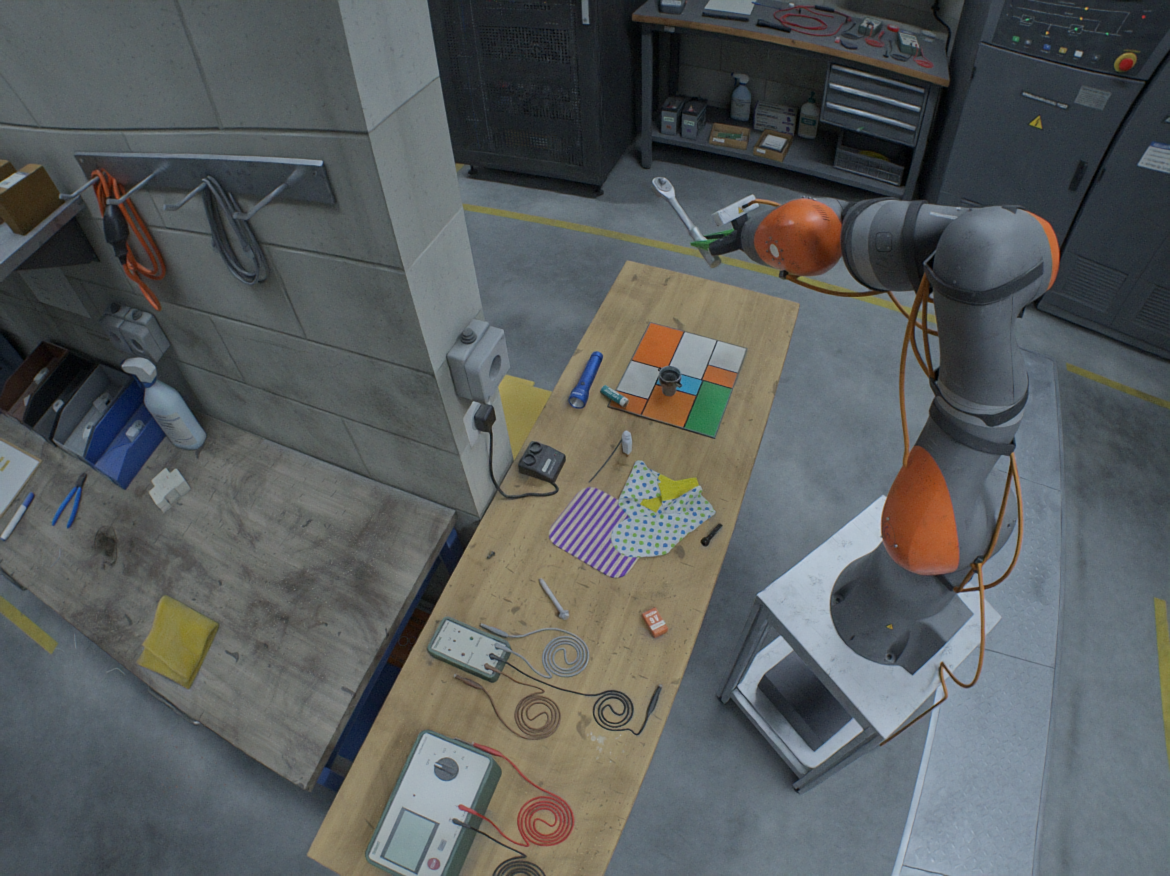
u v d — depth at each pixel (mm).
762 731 1707
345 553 1306
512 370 2640
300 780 1046
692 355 1558
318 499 1381
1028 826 1557
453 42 2782
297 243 893
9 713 1851
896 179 3004
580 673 1154
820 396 2506
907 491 954
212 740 1832
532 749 1080
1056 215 2328
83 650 1995
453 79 3082
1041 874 1480
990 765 1679
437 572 1695
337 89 656
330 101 672
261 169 788
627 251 3027
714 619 2031
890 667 1227
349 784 1045
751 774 1753
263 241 917
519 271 2978
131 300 1240
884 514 1009
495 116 3188
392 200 782
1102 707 1729
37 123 880
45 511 1388
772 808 1691
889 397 2491
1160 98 1827
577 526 1318
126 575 1283
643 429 1448
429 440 1179
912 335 939
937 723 1778
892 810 1648
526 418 1845
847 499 2246
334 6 567
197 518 1364
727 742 1812
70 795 1698
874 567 1168
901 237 873
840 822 1647
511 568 1276
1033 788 1618
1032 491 2211
